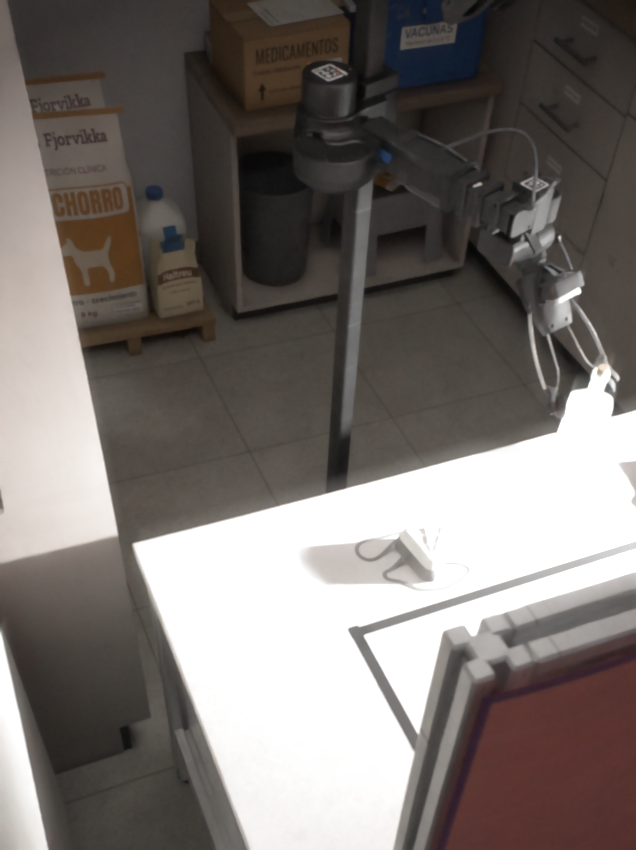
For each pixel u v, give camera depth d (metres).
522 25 2.707
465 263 3.328
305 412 2.791
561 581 1.471
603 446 1.678
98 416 2.731
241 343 2.986
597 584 0.421
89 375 2.845
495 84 2.748
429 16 2.576
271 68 2.532
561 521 1.555
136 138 2.888
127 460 2.621
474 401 2.858
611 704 0.428
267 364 2.926
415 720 1.295
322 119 1.473
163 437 2.690
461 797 0.446
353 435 2.736
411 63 2.661
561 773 0.467
